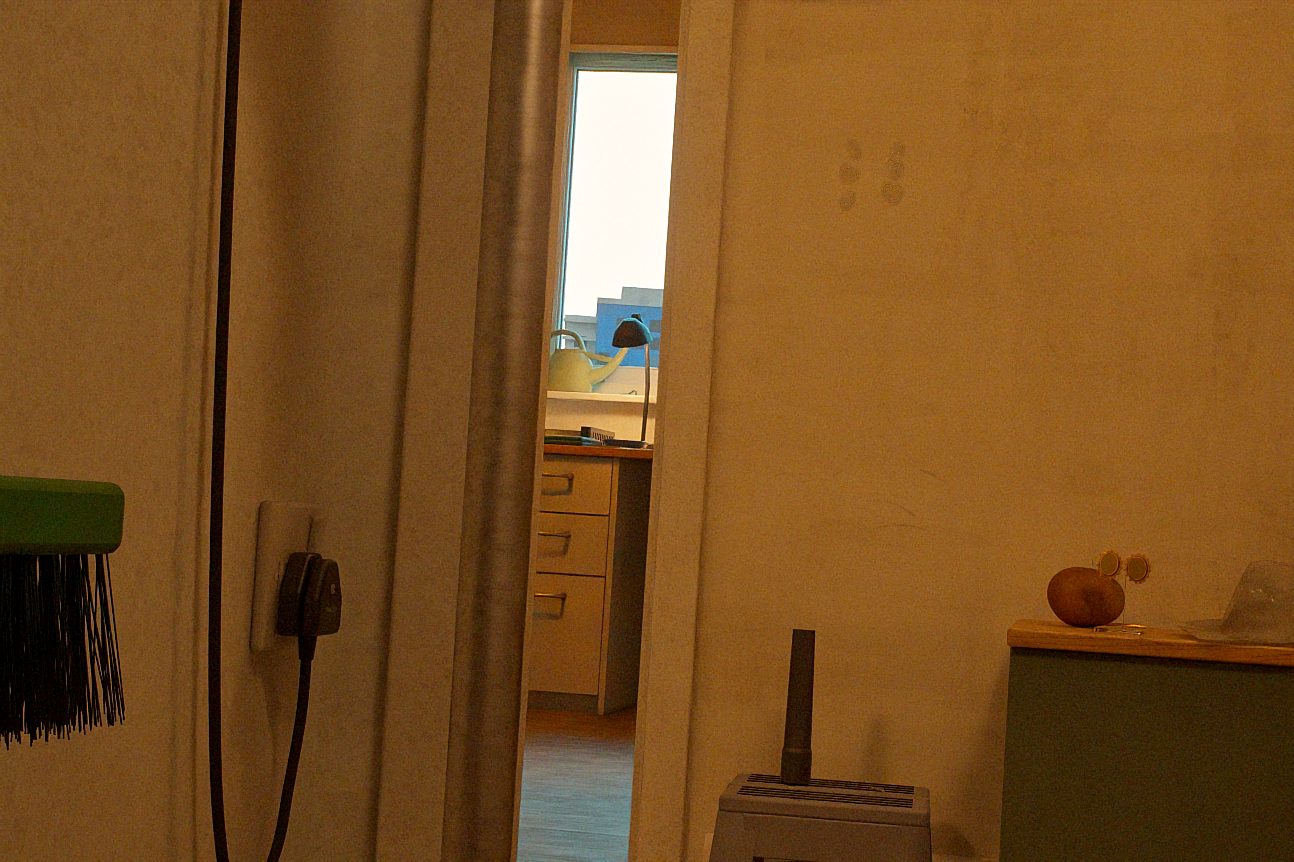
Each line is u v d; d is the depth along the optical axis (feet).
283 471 4.322
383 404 4.602
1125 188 9.513
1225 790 8.183
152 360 3.702
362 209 4.633
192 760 3.960
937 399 9.617
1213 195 9.442
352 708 4.580
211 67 3.879
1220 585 9.353
